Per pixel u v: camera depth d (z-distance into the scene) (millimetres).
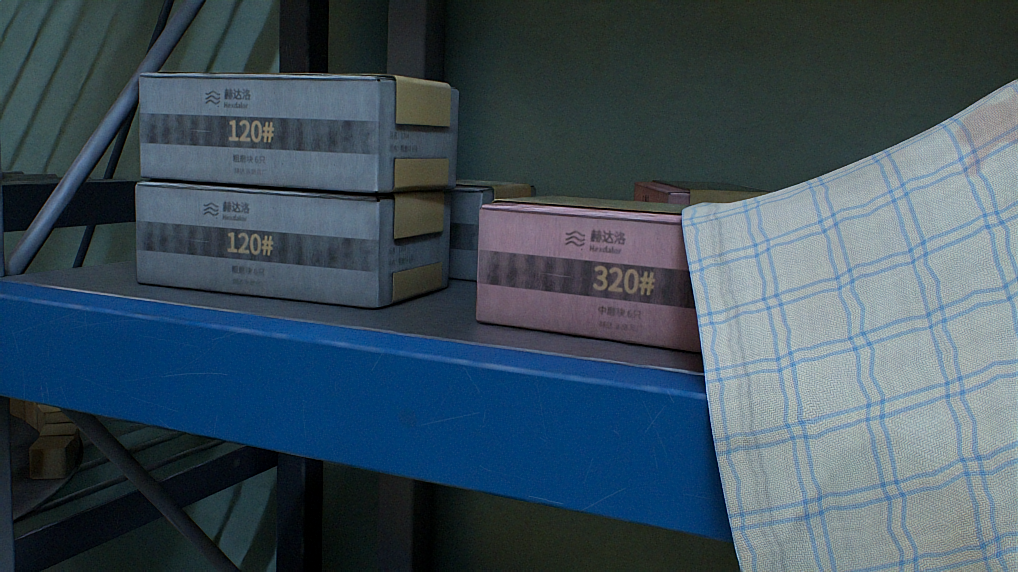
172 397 380
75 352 399
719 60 726
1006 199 286
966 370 270
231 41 906
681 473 299
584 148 777
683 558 782
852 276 295
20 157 1034
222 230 427
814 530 277
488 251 380
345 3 851
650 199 595
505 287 378
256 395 363
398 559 848
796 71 705
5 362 416
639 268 352
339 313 396
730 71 724
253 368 362
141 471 565
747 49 717
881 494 271
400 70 792
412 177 418
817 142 705
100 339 392
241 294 429
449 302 432
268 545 956
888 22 676
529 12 783
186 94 426
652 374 315
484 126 810
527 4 783
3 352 416
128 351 387
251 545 965
